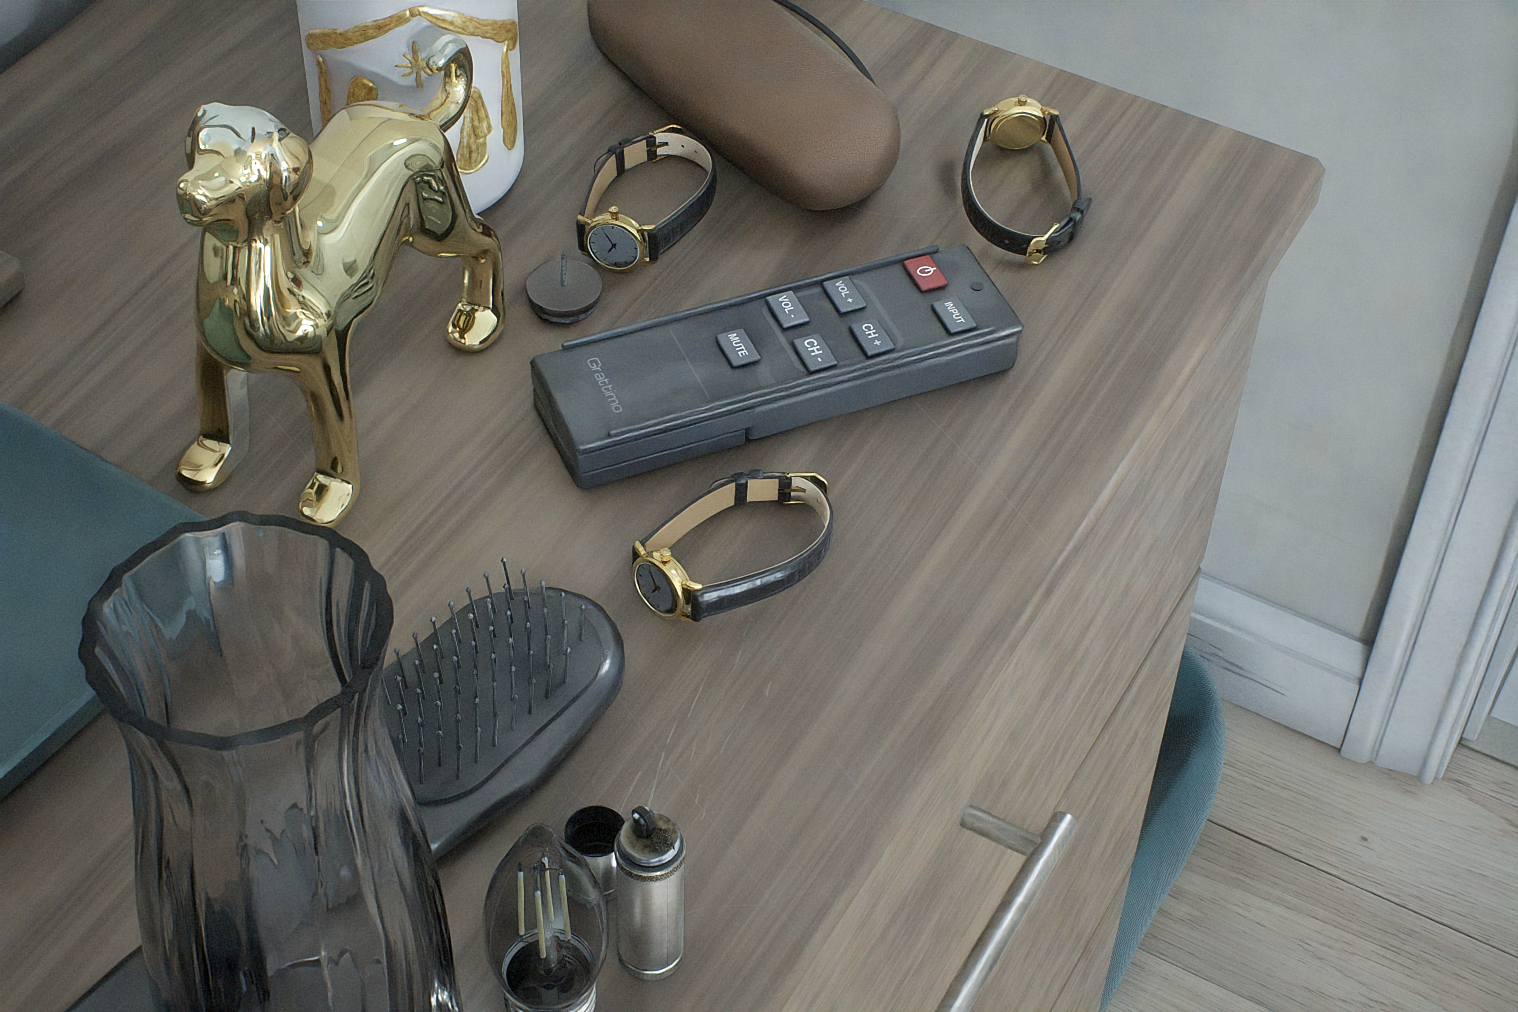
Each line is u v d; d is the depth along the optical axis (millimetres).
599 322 916
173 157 974
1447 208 1536
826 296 895
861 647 813
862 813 767
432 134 839
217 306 782
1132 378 903
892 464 870
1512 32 1436
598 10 1000
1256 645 1851
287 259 780
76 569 821
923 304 893
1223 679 1893
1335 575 1784
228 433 850
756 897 745
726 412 856
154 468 859
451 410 883
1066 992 1297
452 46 860
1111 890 1301
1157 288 937
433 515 848
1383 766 1869
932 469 869
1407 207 1550
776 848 757
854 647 813
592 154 982
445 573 830
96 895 739
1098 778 1129
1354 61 1502
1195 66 1562
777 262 941
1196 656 1813
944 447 877
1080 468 871
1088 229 959
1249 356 1061
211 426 850
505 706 764
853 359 873
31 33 1051
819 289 897
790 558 839
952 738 792
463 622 790
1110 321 924
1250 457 1752
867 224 958
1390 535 1733
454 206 853
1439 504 1669
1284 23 1509
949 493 861
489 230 881
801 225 956
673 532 833
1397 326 1613
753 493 851
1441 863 1812
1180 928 1767
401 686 770
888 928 856
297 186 761
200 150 754
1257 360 1691
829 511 836
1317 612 1817
